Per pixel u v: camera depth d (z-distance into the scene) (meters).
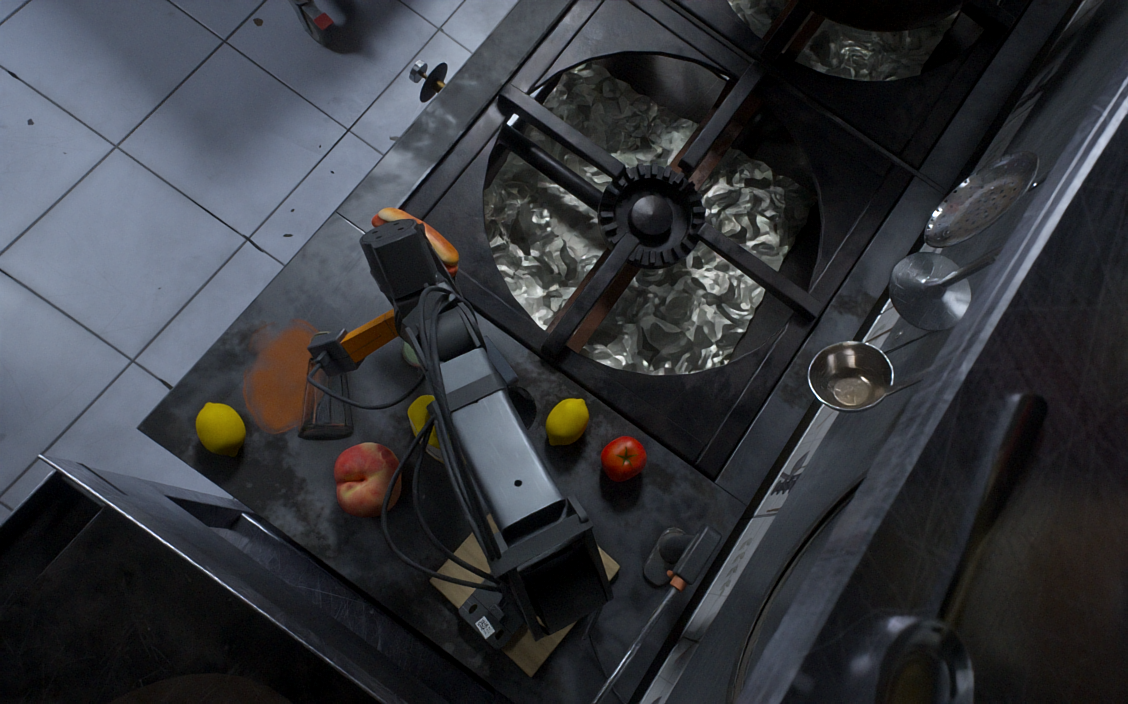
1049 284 0.304
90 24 1.869
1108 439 0.292
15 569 0.898
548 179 1.439
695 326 1.406
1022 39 1.440
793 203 1.488
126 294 1.739
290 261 1.188
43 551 0.904
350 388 1.155
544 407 1.184
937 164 1.363
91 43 1.859
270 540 1.481
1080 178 0.317
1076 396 0.295
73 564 0.878
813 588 0.285
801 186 1.490
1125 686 0.272
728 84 1.407
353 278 1.193
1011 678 0.268
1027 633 0.272
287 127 1.871
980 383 0.292
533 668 1.086
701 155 1.279
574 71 1.493
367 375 1.163
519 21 1.327
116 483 0.962
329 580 1.477
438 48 1.966
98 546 0.885
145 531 0.849
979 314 0.313
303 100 1.892
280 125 1.870
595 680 1.105
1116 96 0.343
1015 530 0.280
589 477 1.168
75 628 0.865
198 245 1.782
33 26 1.851
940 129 1.376
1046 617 0.275
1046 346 0.298
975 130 1.387
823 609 0.267
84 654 0.860
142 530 0.893
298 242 1.812
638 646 0.980
